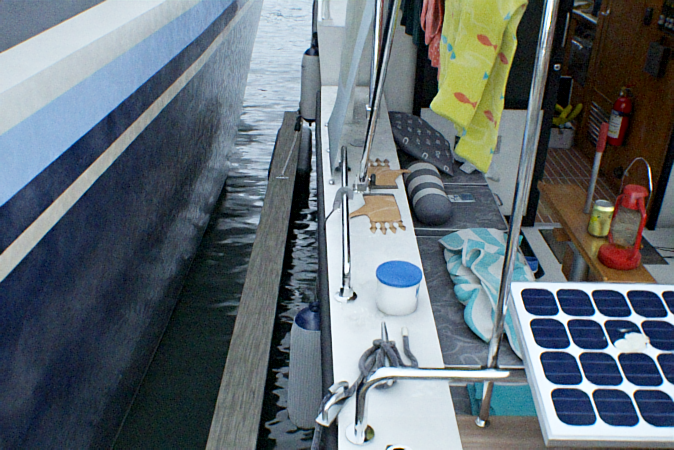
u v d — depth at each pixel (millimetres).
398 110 3485
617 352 1114
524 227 3774
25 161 1353
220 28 3226
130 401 2850
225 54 3516
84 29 1799
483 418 1262
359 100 3194
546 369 1083
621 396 1044
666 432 995
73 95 1566
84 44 1643
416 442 1233
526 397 1723
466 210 2791
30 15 1669
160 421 2971
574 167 4618
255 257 3574
